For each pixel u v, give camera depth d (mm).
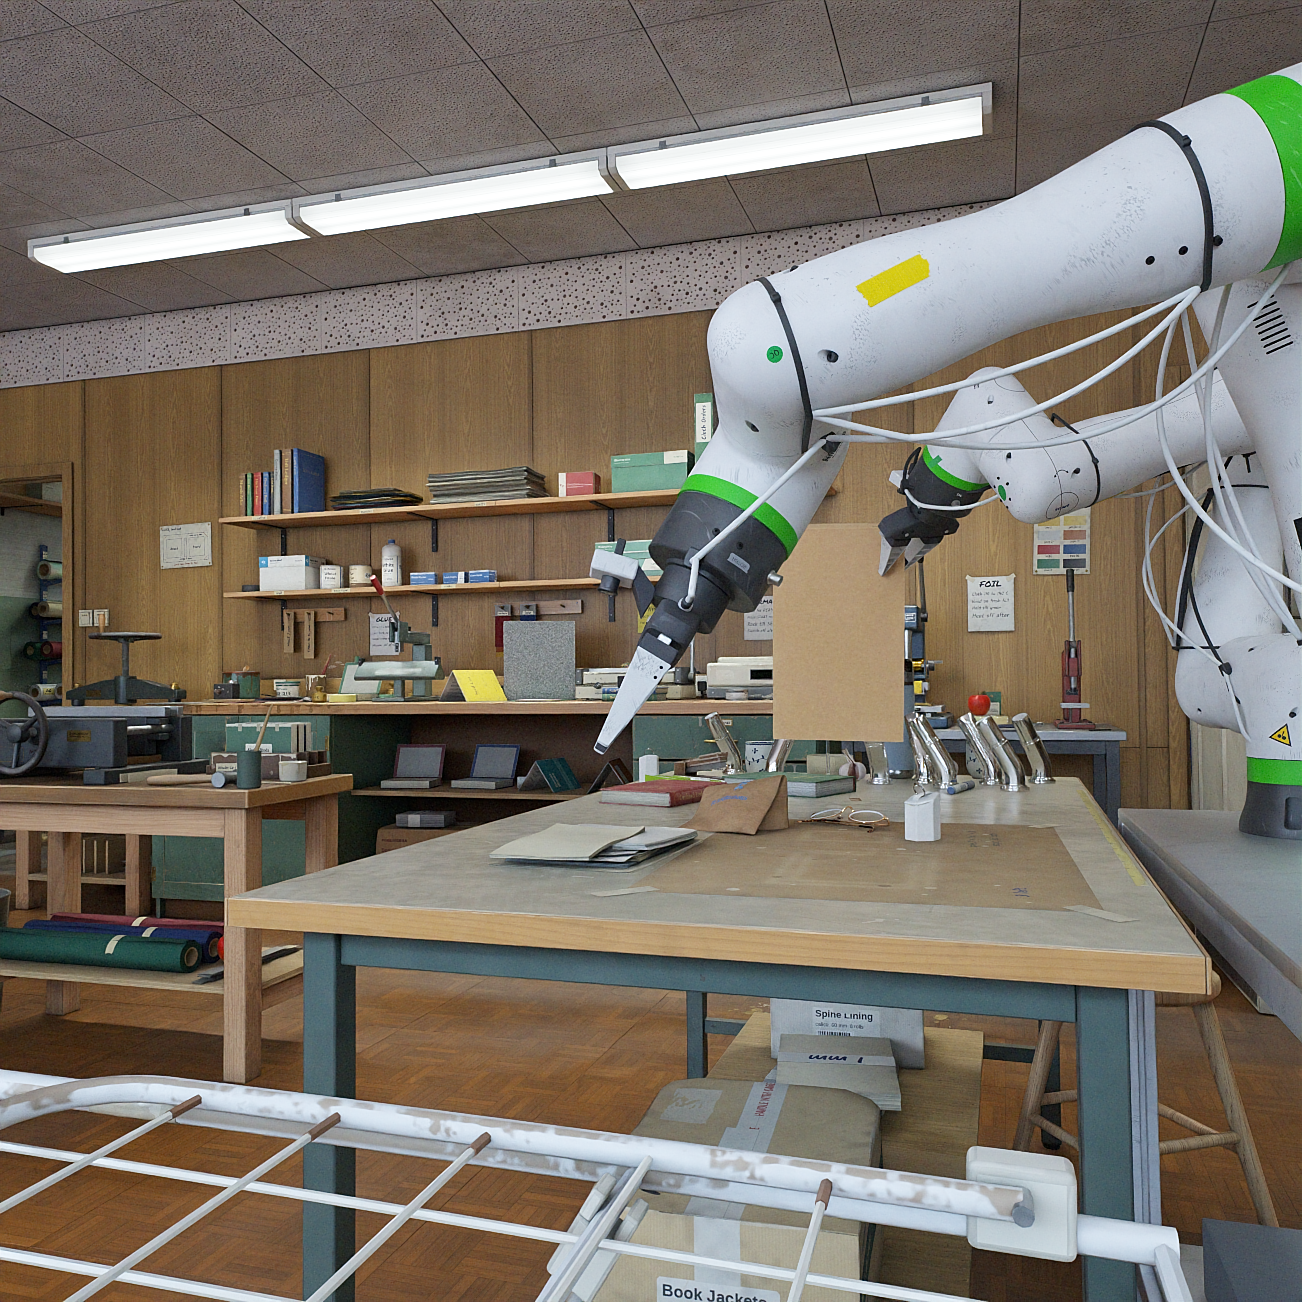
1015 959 903
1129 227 736
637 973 1066
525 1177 2201
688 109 3616
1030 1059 2330
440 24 3140
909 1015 2166
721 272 4655
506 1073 2782
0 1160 2322
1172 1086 2663
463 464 5021
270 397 5340
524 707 4145
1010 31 3206
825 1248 1137
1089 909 1030
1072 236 741
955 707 4348
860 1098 1486
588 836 1389
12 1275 1871
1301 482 930
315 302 5258
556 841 1340
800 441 816
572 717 4785
